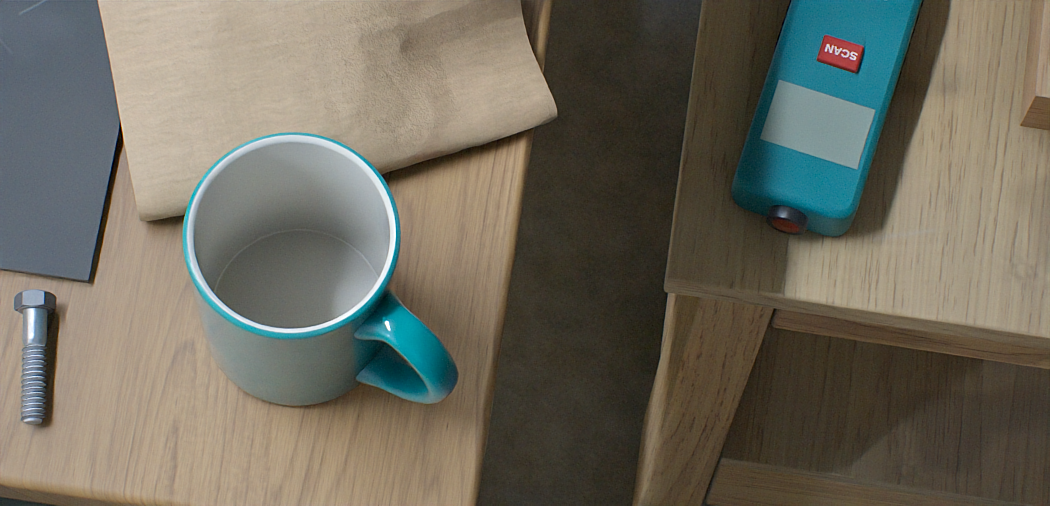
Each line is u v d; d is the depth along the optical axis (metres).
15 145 1.218
